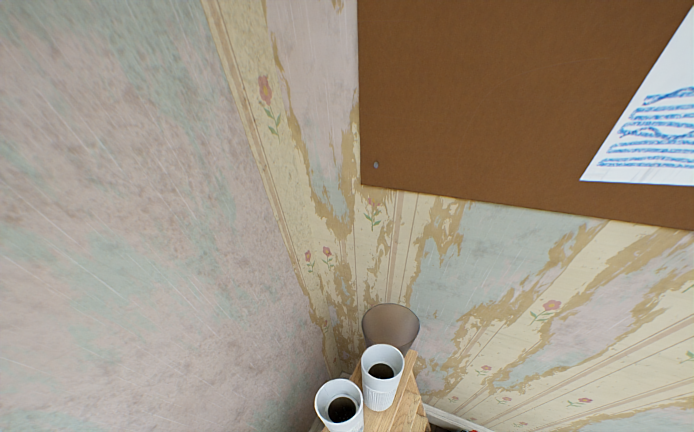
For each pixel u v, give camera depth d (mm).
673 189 247
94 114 186
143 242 244
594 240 315
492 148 281
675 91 203
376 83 278
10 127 156
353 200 414
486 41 223
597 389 530
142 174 225
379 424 487
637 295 345
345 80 292
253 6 263
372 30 247
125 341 259
